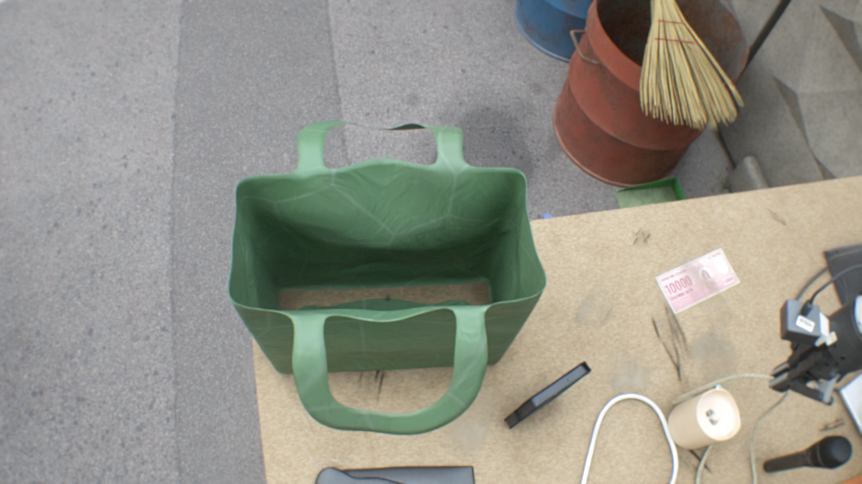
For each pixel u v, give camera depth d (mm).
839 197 1071
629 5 1814
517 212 742
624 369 903
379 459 829
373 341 731
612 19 1859
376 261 890
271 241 793
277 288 922
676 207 1036
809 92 1496
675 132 1666
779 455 846
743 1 1723
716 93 1424
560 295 952
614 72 1567
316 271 897
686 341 927
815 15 1435
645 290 963
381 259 882
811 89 1488
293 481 808
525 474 828
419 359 851
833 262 989
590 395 883
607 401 880
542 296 950
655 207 1033
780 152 1704
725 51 1699
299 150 682
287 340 715
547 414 868
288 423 844
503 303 612
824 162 1497
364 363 849
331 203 699
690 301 958
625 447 850
